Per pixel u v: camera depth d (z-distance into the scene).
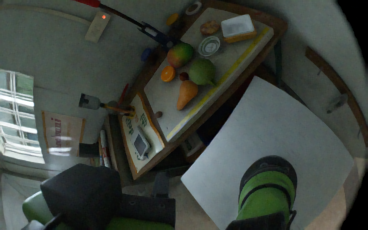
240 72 0.357
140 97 0.802
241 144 0.355
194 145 1.053
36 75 0.499
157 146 0.602
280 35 0.257
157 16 0.618
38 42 0.374
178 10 0.623
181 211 1.267
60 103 0.752
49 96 0.660
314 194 0.127
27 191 1.448
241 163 0.341
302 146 0.206
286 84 0.668
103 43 0.620
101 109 0.989
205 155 0.442
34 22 0.268
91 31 0.504
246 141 0.344
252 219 0.092
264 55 0.311
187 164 1.072
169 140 0.507
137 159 0.713
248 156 0.329
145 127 0.702
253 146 0.324
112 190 0.051
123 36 0.643
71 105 0.818
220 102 0.415
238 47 0.342
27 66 0.414
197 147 1.028
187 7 0.619
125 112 0.769
